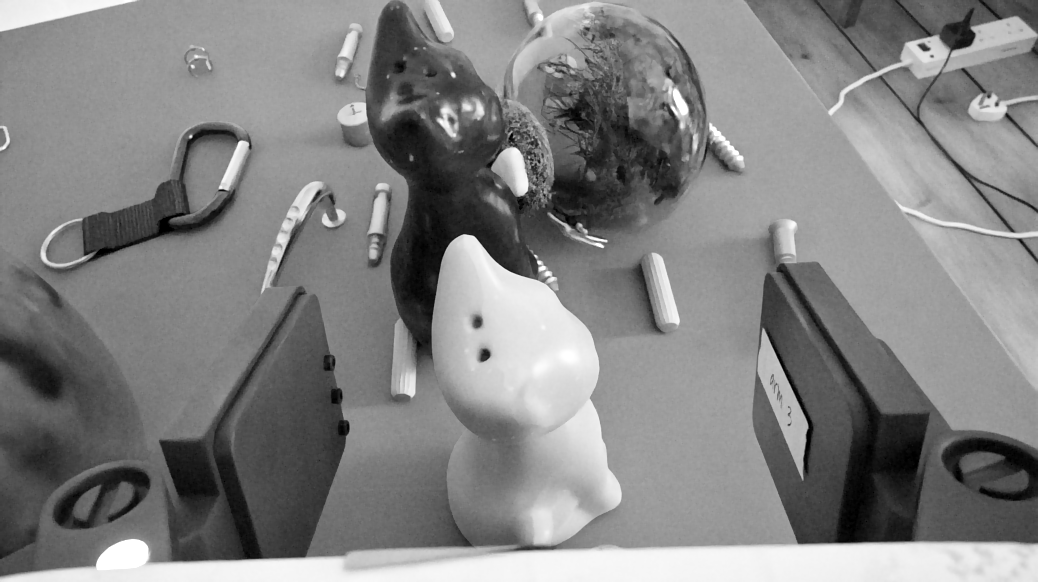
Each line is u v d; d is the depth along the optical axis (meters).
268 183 0.319
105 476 0.084
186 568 0.051
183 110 0.354
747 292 0.264
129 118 0.354
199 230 0.307
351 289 0.282
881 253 0.268
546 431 0.142
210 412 0.088
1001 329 1.074
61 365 0.178
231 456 0.086
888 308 0.255
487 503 0.188
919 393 0.095
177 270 0.296
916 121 1.327
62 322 0.186
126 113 0.357
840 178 0.290
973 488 0.075
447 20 0.366
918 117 1.327
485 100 0.179
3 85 0.380
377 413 0.250
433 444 0.242
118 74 0.376
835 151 0.299
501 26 0.368
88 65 0.383
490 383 0.131
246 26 0.389
